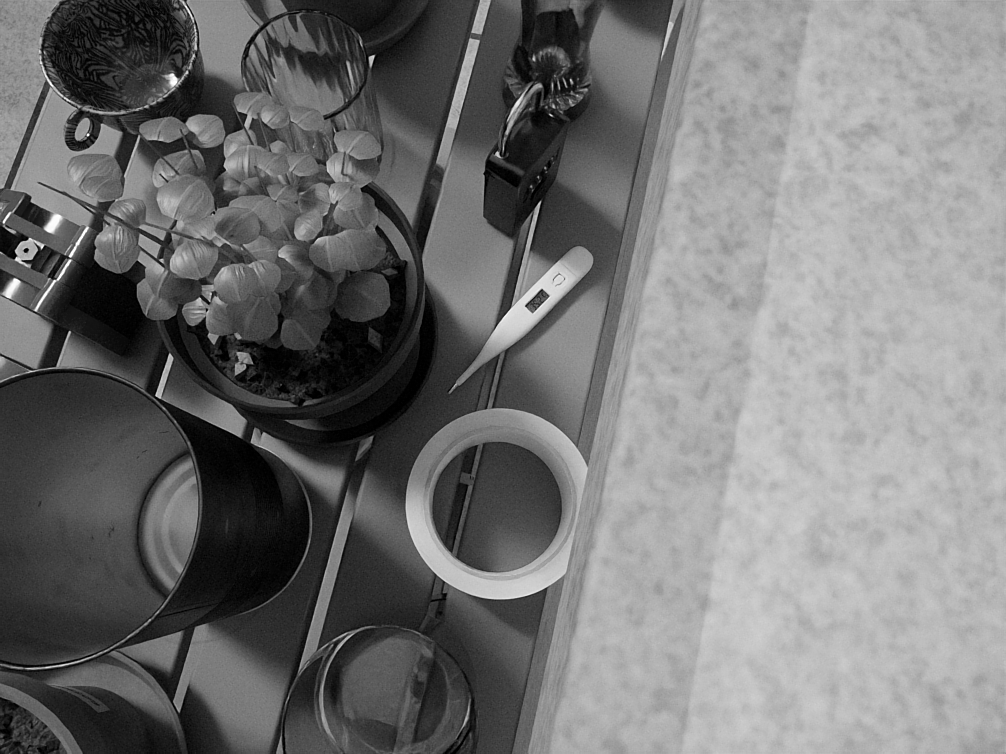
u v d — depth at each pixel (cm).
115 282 44.2
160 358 49.2
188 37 48.7
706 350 21.7
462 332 49.6
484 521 47.4
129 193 50.7
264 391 38.8
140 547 46.0
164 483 46.7
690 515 20.8
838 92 23.4
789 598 20.4
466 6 54.1
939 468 21.2
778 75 23.4
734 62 23.4
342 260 27.3
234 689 45.0
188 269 23.4
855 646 20.3
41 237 41.4
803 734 19.8
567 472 43.2
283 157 27.6
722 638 20.2
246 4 50.8
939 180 22.9
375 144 26.1
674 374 21.5
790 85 23.3
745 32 23.6
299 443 45.5
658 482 20.9
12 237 42.1
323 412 37.5
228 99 52.2
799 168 22.8
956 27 23.9
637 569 20.5
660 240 22.4
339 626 45.9
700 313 21.9
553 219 51.3
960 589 20.6
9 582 32.1
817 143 23.0
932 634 20.4
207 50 52.8
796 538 20.7
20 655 27.4
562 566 42.2
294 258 29.9
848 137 23.1
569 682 20.0
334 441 45.6
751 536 20.7
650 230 23.8
